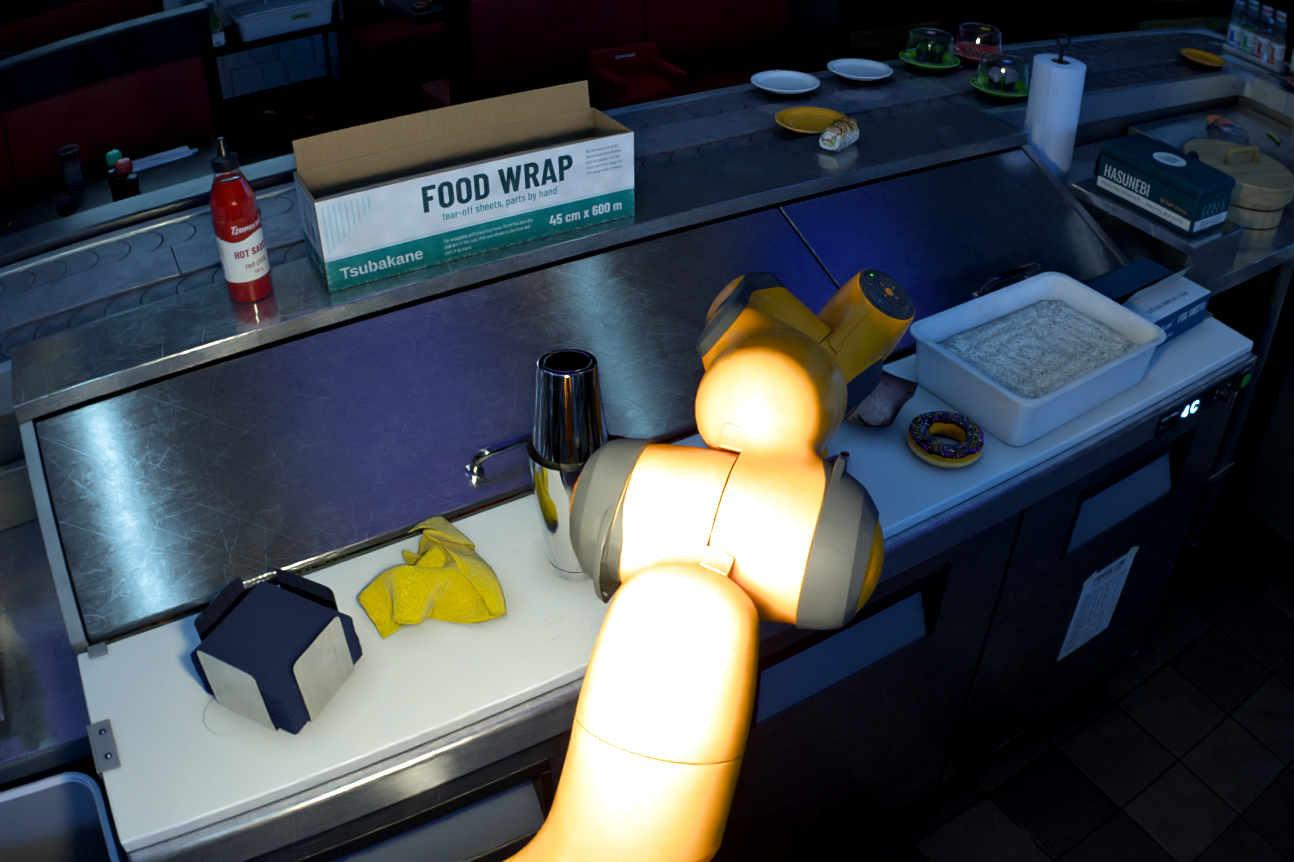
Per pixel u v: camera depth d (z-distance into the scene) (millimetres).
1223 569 2458
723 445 726
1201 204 1695
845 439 1410
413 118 1483
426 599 1122
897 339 1079
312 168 1440
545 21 3776
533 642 1119
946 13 4330
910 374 1539
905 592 1359
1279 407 2280
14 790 1071
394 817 1059
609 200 1566
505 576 1202
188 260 1602
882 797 1702
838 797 1603
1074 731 2081
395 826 1066
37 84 2929
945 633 1491
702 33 4150
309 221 1408
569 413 1064
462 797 1098
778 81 2232
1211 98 2566
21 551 1393
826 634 1307
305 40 5235
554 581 1196
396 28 5006
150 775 953
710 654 605
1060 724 2099
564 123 1605
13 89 2888
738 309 898
